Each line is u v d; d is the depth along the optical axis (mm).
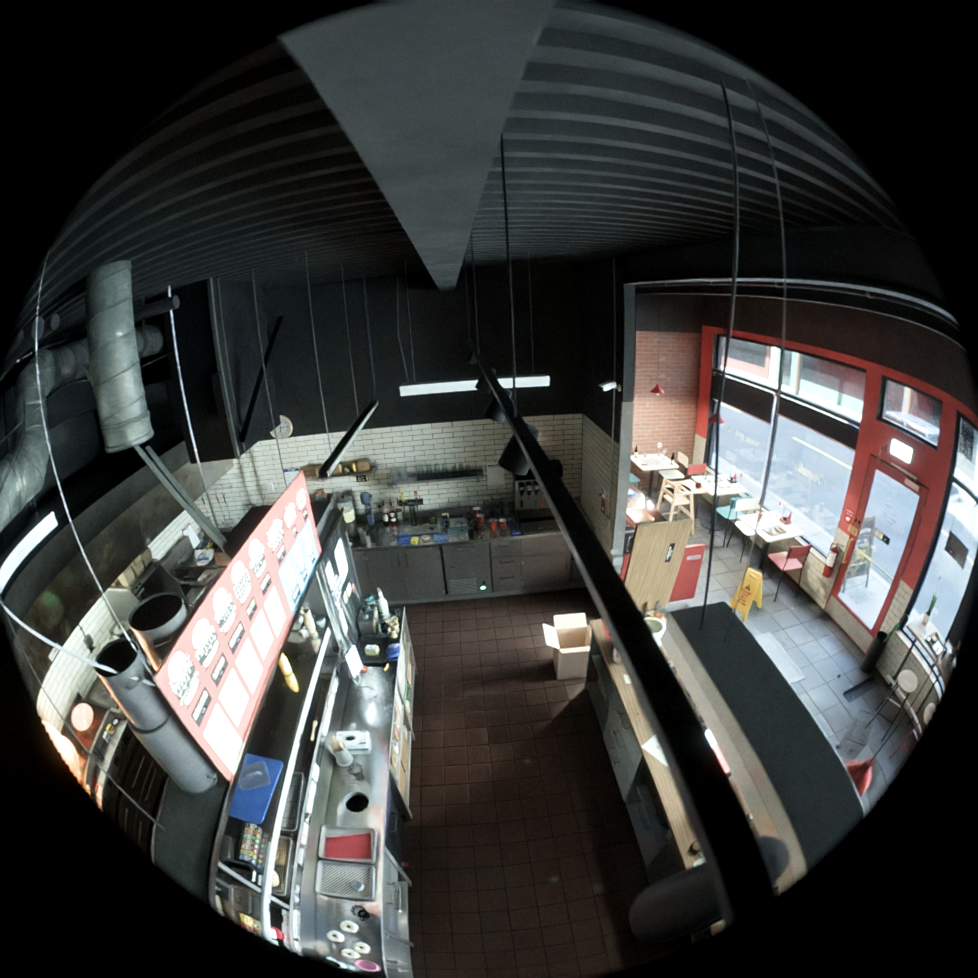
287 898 1241
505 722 3728
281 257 2291
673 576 3444
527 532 5162
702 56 357
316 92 518
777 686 634
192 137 506
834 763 443
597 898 2053
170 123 376
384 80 214
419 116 293
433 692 4108
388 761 2459
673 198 1411
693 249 2386
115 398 1293
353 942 1213
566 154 982
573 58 450
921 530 2839
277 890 1273
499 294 4689
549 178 1251
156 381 3320
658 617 3539
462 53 185
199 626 1357
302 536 2594
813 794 408
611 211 1710
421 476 5354
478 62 200
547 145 957
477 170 475
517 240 2654
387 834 2174
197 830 1007
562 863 2387
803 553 4570
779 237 1568
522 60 197
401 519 5556
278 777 1688
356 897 1511
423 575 5240
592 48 410
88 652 2813
